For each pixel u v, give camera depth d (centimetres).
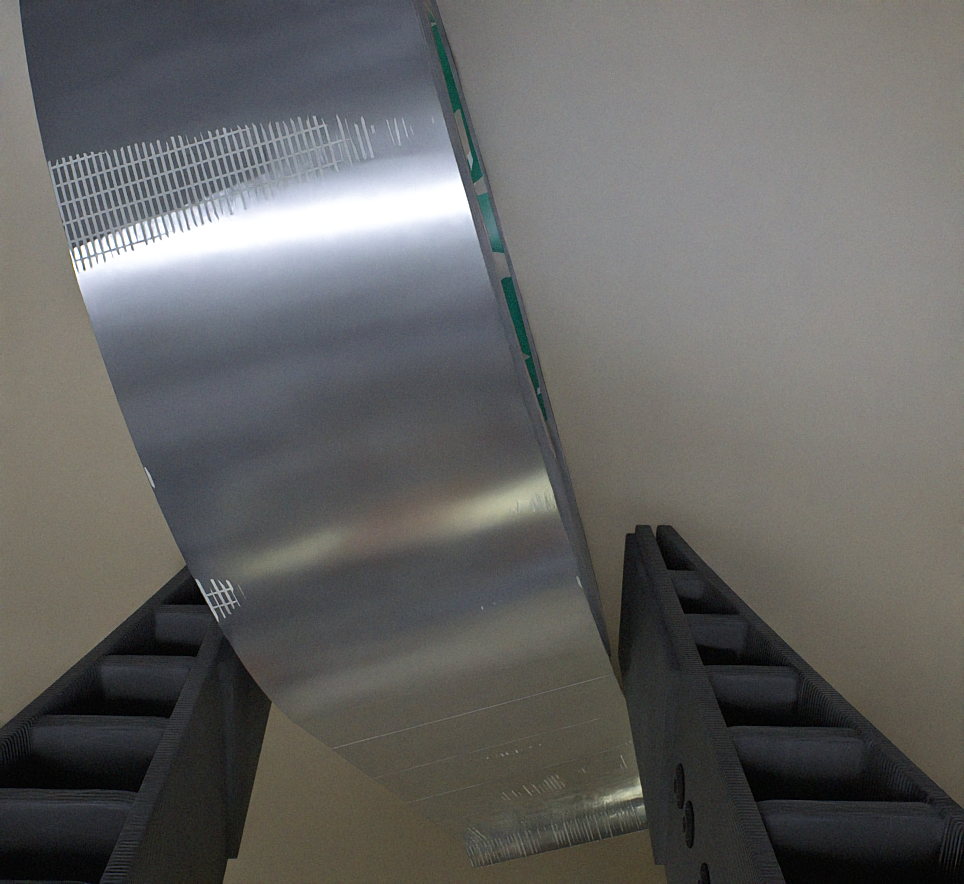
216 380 10.9
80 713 11.5
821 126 19.8
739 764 10.3
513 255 20.2
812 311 20.1
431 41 12.8
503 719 15.1
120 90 10.9
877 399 20.3
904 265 20.0
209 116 10.8
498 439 11.2
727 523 20.6
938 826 9.7
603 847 21.4
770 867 9.0
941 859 9.8
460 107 17.0
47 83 11.0
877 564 20.6
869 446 20.4
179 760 10.3
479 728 15.2
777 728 10.9
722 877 10.0
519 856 21.3
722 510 20.6
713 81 19.8
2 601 21.2
